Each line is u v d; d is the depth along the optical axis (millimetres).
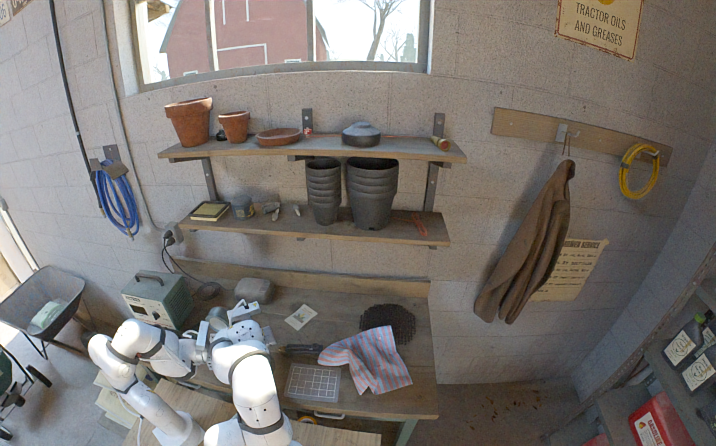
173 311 951
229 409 833
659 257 989
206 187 1067
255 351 504
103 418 1140
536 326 1312
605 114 739
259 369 458
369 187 785
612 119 741
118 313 1767
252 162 992
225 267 1239
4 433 797
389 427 1274
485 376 1600
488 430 1362
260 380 427
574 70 690
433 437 1365
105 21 701
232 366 468
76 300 1412
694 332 550
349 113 870
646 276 1070
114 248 1355
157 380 1029
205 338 700
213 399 857
